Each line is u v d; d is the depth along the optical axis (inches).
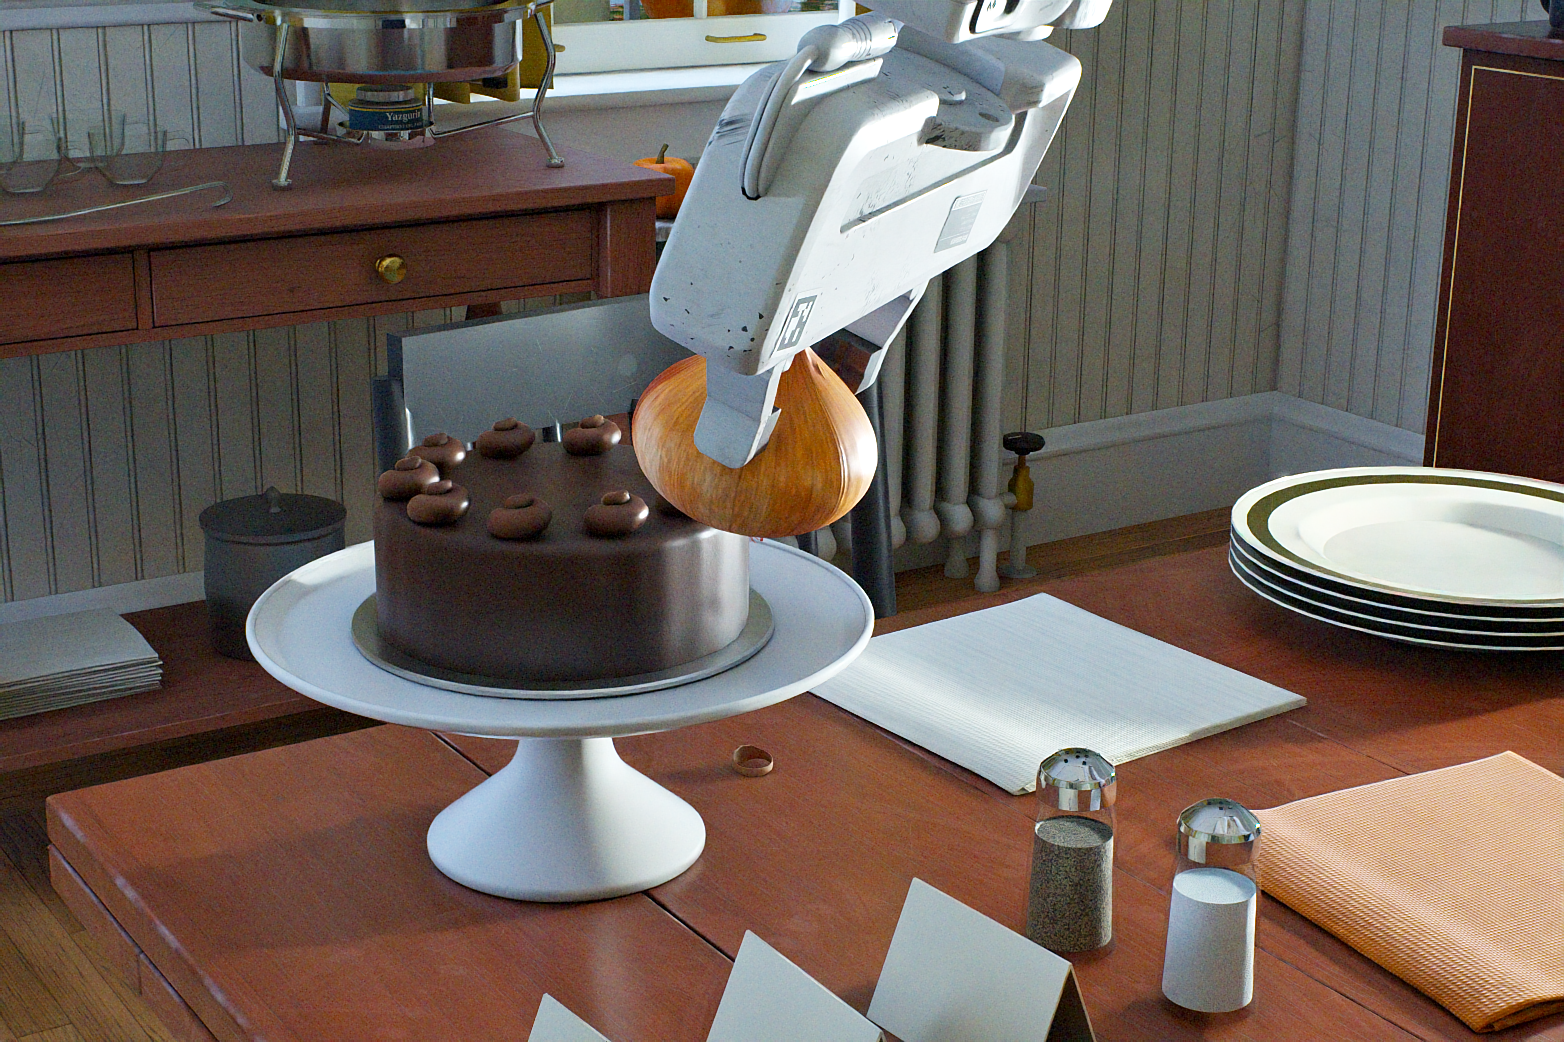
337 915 41.16
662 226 128.29
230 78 121.04
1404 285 155.95
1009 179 30.27
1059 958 35.36
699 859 43.47
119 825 44.53
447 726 37.64
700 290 24.57
